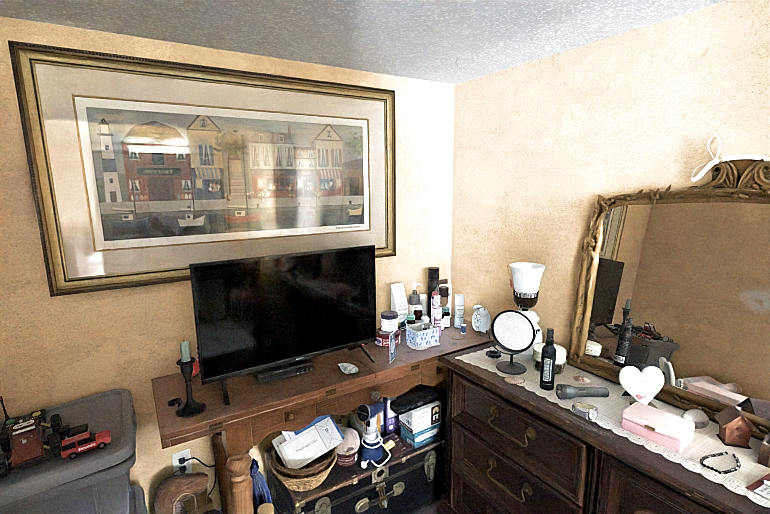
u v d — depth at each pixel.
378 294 2.164
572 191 1.707
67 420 1.376
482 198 2.135
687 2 1.232
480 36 1.492
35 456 1.148
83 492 1.201
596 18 1.344
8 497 1.084
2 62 1.287
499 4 1.231
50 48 1.313
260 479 1.750
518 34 1.478
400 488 1.856
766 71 1.167
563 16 1.318
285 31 1.421
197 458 1.794
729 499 0.969
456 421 1.768
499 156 2.011
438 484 1.997
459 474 1.779
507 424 1.549
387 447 1.853
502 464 1.594
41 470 1.157
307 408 1.540
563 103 1.698
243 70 1.656
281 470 1.604
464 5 1.234
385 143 2.021
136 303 1.581
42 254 1.410
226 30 1.409
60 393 1.496
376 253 2.079
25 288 1.399
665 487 1.071
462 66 1.872
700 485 1.015
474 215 2.197
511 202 1.979
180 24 1.351
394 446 1.880
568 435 1.296
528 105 1.841
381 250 2.101
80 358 1.513
